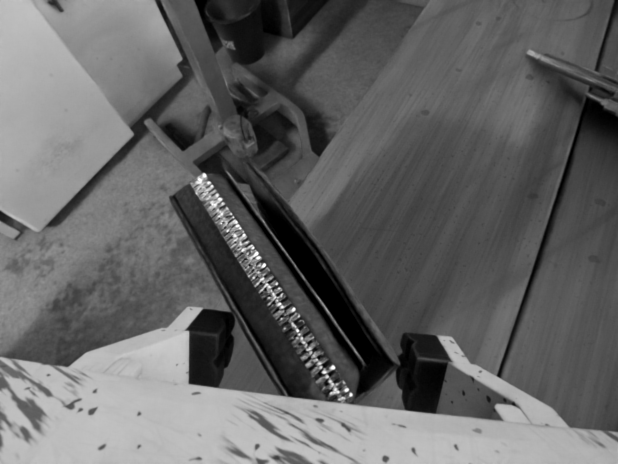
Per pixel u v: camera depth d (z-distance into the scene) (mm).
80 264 1127
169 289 1047
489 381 81
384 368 102
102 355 75
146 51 1268
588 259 185
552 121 231
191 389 57
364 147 239
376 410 57
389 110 252
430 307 183
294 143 1264
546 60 248
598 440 54
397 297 187
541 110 236
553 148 220
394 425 53
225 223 101
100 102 1155
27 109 975
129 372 70
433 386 92
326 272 99
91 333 1009
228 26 1336
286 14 1467
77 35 1046
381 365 104
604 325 168
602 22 272
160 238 1138
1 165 976
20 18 873
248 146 1121
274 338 88
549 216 206
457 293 184
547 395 157
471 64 266
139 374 73
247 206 114
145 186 1252
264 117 1259
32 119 998
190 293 1032
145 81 1317
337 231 210
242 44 1415
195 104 1431
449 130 237
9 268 1154
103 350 77
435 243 199
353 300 93
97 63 1134
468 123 238
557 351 165
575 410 153
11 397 50
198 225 106
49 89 1004
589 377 159
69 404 50
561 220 197
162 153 1320
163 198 1215
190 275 1061
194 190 109
